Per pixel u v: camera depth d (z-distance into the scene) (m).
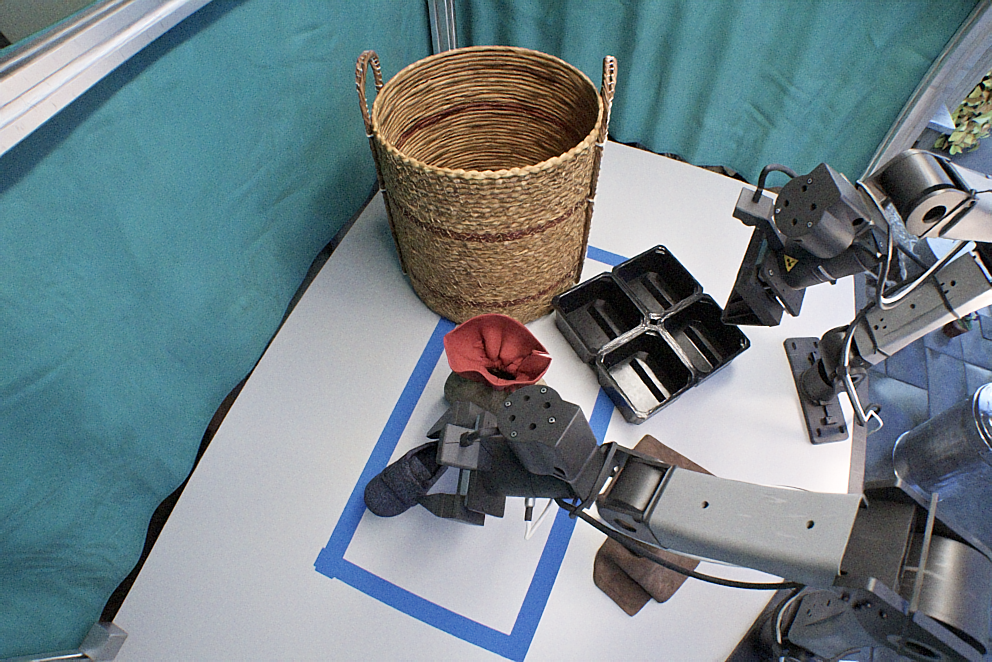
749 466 0.685
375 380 0.767
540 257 0.668
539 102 0.732
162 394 0.610
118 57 0.354
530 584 0.614
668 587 0.593
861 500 0.282
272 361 0.785
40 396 0.422
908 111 0.672
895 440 1.531
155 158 0.477
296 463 0.699
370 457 0.704
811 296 0.838
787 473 0.675
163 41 0.429
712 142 0.959
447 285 0.717
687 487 0.387
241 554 0.627
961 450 1.183
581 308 0.826
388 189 0.658
